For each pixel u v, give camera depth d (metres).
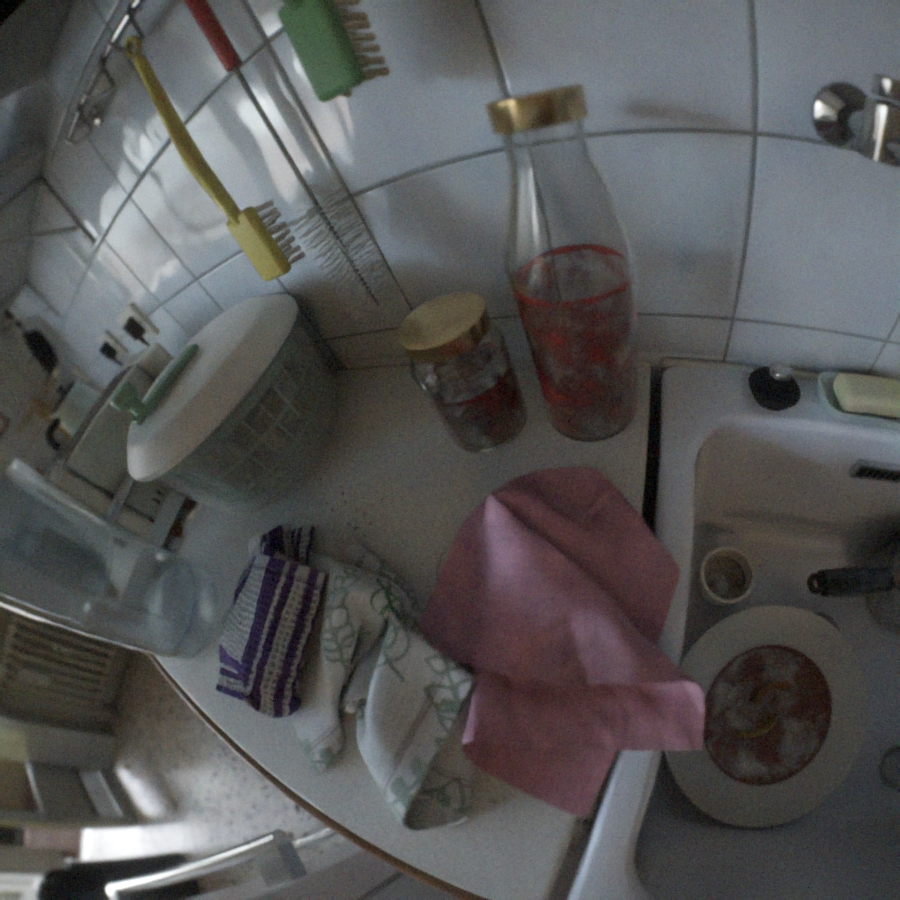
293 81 0.148
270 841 0.223
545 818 0.160
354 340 0.406
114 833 0.808
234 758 0.993
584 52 0.119
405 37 0.123
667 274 0.238
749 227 0.181
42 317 0.516
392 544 0.291
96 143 0.159
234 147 0.195
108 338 0.522
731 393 0.272
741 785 0.231
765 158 0.137
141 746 1.090
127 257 0.321
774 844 0.165
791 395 0.237
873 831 0.134
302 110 0.171
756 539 0.373
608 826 0.148
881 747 0.202
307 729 0.214
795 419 0.242
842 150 0.107
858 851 0.116
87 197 0.221
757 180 0.151
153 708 1.196
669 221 0.201
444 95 0.159
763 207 0.164
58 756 0.782
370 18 0.110
